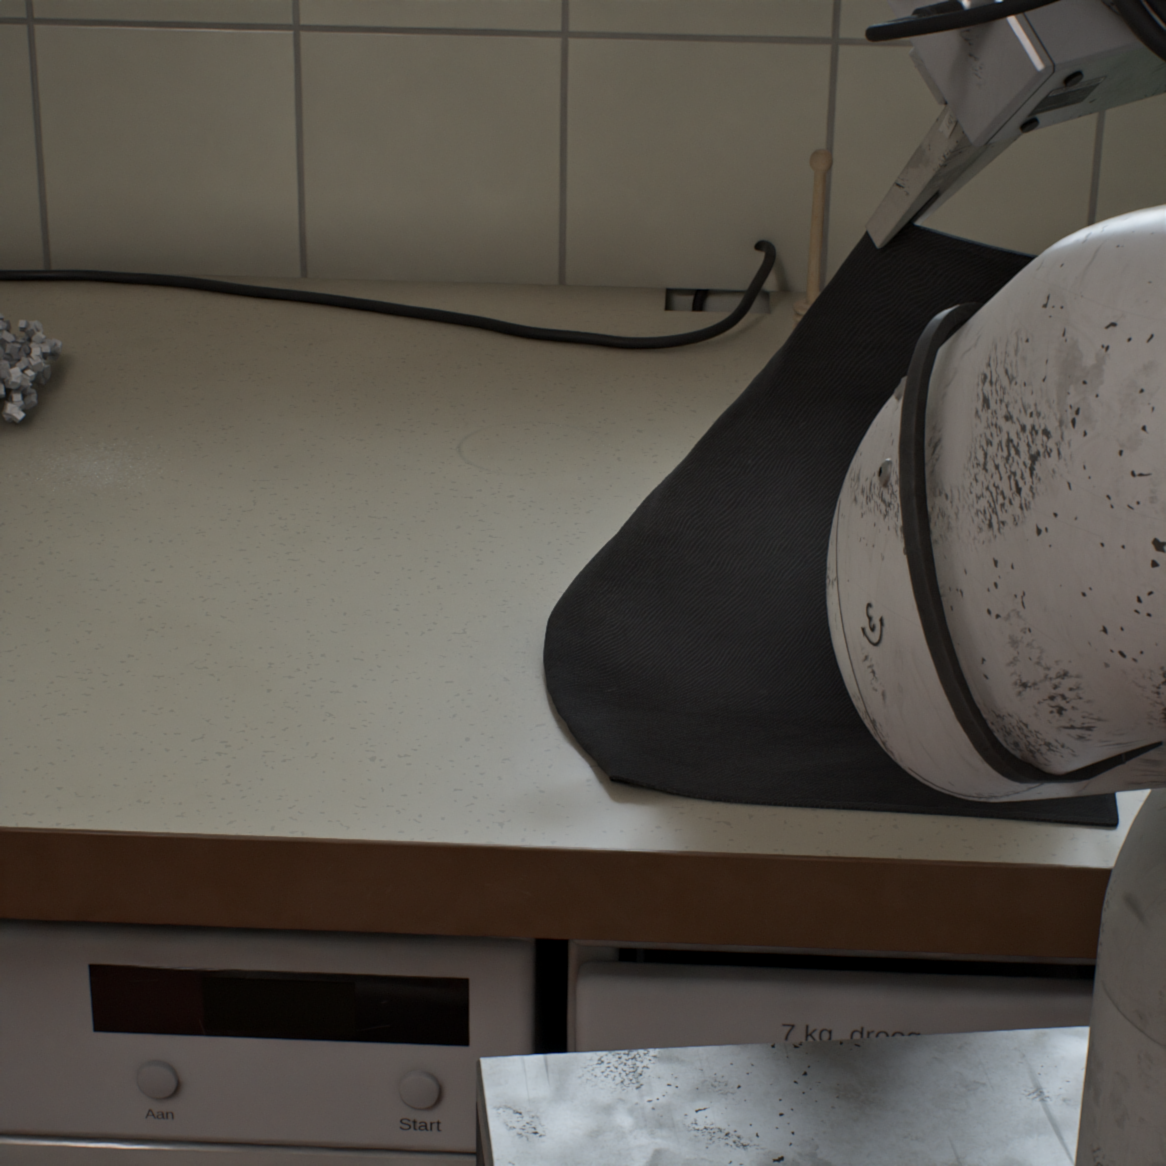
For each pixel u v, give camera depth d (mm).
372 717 1033
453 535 1198
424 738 1018
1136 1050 626
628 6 1467
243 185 1519
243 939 1034
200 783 982
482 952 1030
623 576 1058
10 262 1545
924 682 540
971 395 500
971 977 1018
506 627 1110
